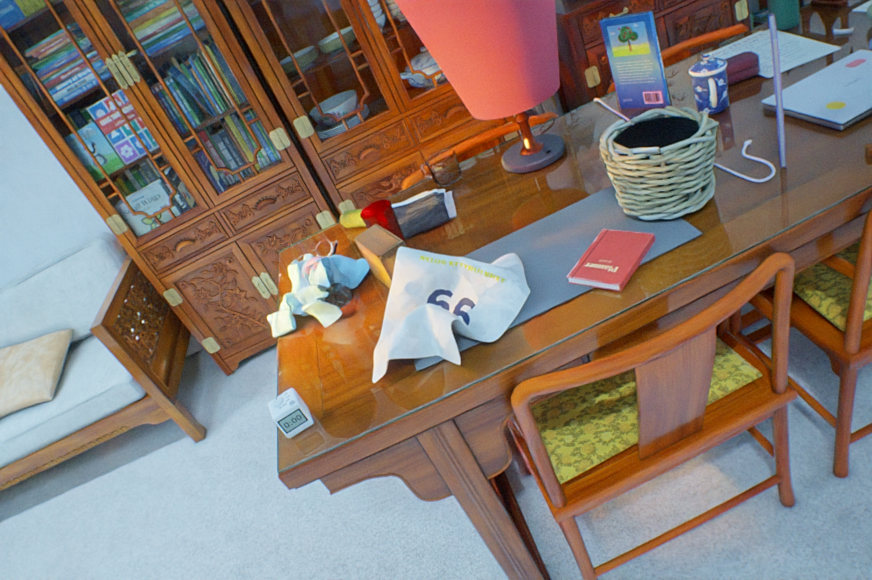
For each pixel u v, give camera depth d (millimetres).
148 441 2650
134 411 2342
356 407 999
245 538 1942
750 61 1340
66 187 2579
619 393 1230
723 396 1142
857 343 1084
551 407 1280
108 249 2580
